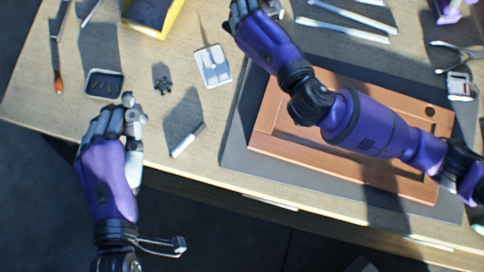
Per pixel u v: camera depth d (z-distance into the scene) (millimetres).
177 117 1810
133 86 1831
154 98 1823
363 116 1424
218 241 2589
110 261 1152
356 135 1434
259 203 2437
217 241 2589
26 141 2672
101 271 1144
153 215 2608
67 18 1884
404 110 1816
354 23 1912
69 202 2608
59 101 1810
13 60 2773
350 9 1925
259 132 1782
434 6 1909
